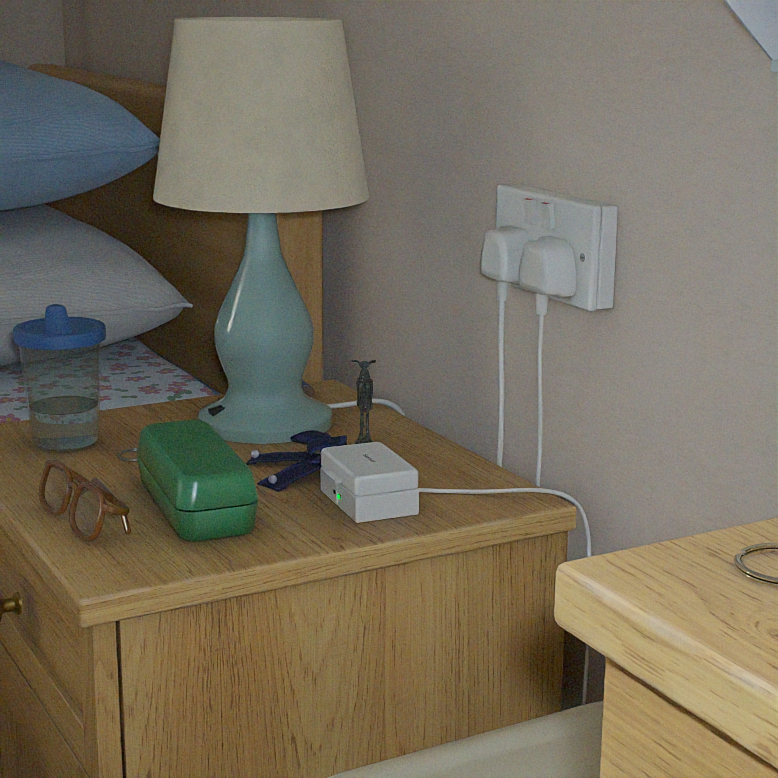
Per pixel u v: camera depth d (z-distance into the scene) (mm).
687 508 1147
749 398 1068
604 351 1218
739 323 1068
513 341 1340
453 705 1212
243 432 1364
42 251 1704
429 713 1202
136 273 1731
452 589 1183
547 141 1254
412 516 1181
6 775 1416
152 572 1066
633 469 1203
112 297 1708
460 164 1384
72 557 1093
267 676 1119
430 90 1417
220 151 1270
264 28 1254
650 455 1180
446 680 1202
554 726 1086
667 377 1149
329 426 1410
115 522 1164
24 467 1294
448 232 1419
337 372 1678
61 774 1179
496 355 1369
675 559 461
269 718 1129
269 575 1084
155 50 2078
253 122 1263
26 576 1203
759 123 1024
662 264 1137
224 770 1121
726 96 1051
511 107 1296
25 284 1668
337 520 1171
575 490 1281
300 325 1373
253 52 1256
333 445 1283
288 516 1179
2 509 1198
